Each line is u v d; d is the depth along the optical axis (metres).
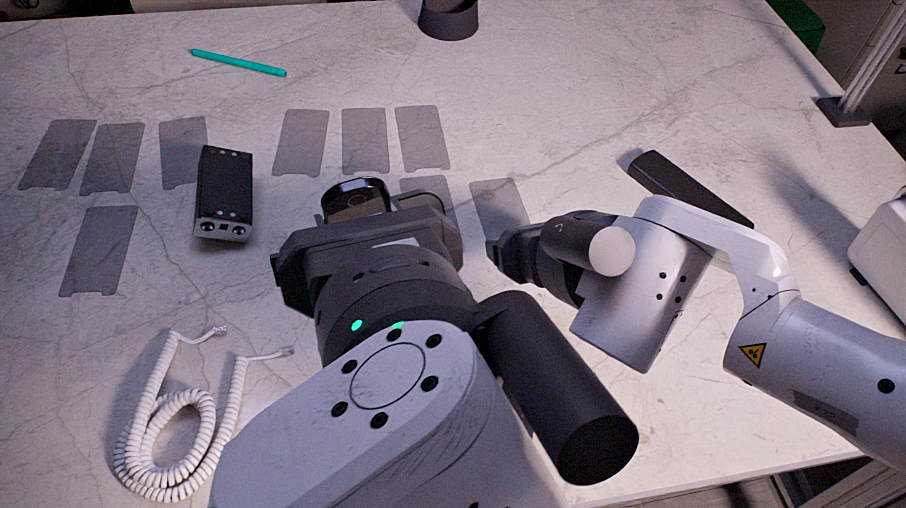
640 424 0.651
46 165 0.824
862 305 0.761
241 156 0.785
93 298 0.706
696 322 0.732
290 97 0.935
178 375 0.655
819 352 0.371
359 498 0.208
